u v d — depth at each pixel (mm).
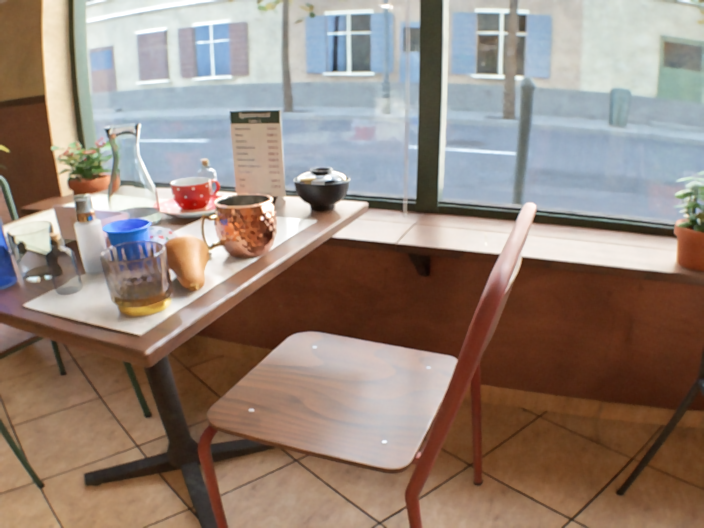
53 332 605
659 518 1031
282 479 1233
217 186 1113
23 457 1080
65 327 606
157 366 1083
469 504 1144
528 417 1459
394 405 886
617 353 1331
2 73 1575
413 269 1413
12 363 1686
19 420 1382
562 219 1345
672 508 1055
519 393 1481
